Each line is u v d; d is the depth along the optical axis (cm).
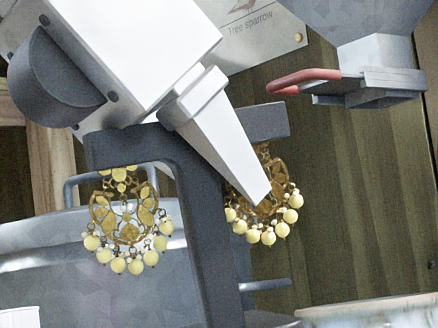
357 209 93.4
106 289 77.4
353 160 93.7
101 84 45.3
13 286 80.4
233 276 48.9
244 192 48.5
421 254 87.7
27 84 45.6
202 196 48.6
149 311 77.7
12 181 143.6
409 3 76.1
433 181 86.7
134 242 48.9
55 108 45.7
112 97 45.1
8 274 80.5
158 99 45.0
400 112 89.4
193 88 45.6
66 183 93.0
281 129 50.4
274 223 51.5
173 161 48.4
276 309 101.8
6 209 145.0
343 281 94.8
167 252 78.7
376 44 74.9
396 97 78.4
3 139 145.6
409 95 76.1
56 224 77.5
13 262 80.2
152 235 49.1
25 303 79.5
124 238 48.7
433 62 86.6
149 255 48.9
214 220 48.7
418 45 87.9
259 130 50.0
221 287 48.6
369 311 70.2
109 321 77.2
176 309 78.5
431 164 86.9
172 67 45.6
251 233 51.0
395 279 90.0
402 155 89.3
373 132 91.8
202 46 46.5
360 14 74.8
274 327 47.3
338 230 95.2
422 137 87.6
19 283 79.9
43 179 116.9
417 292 88.1
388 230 90.6
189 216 48.6
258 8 103.4
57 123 47.8
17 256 79.9
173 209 78.7
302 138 98.8
